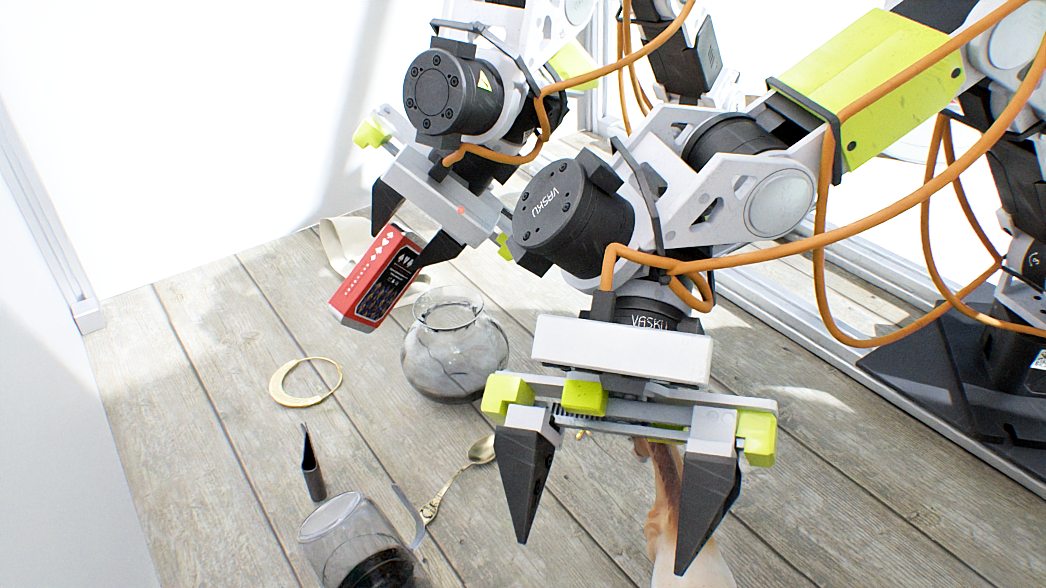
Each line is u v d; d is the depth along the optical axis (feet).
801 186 1.358
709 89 2.576
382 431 2.316
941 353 2.264
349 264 3.006
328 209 3.346
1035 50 1.334
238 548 2.006
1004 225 1.921
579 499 2.066
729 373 2.425
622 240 1.387
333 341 2.682
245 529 2.054
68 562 1.074
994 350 2.121
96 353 2.711
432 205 1.862
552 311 2.742
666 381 1.246
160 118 2.780
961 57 1.329
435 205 1.859
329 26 2.968
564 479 2.124
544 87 1.751
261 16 2.809
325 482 2.169
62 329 2.283
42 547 0.972
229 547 2.010
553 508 2.047
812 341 2.462
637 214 1.413
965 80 1.361
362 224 3.070
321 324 2.766
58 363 1.872
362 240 3.066
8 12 2.379
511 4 1.779
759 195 1.343
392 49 3.160
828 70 1.428
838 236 1.213
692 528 1.255
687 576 1.415
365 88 3.175
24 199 2.565
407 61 3.223
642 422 1.427
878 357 2.268
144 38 2.628
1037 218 1.759
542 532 1.988
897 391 2.171
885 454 2.122
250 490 2.162
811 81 1.435
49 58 2.499
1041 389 2.038
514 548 1.954
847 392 2.325
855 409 2.266
